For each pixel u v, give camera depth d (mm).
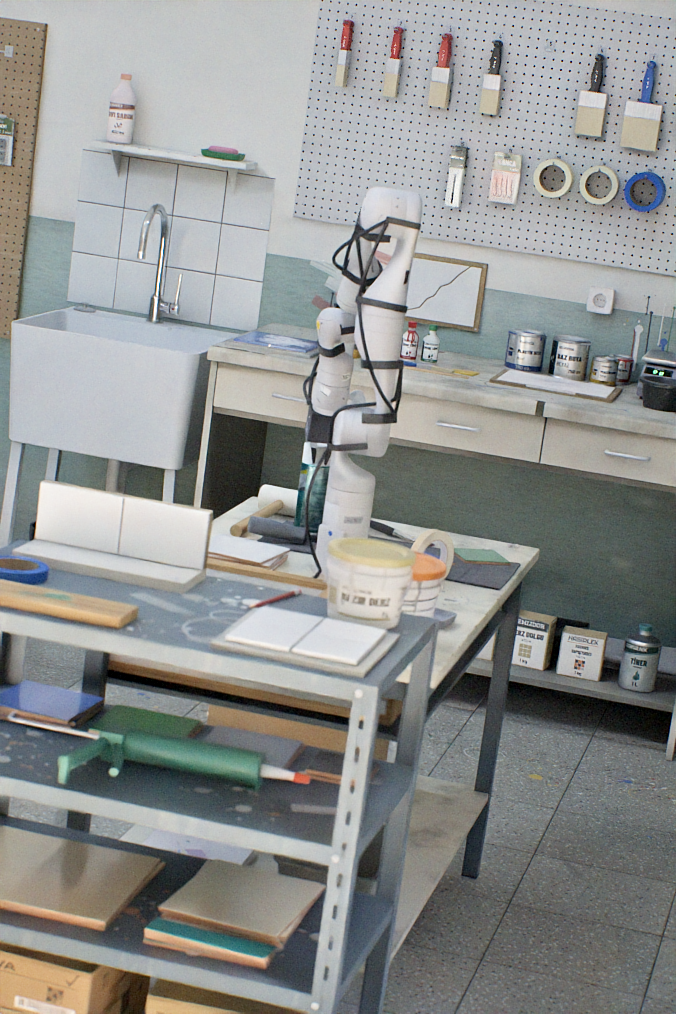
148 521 3761
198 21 6557
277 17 6500
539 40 6317
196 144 6625
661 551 6512
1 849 3762
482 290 6489
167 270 6713
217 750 3563
